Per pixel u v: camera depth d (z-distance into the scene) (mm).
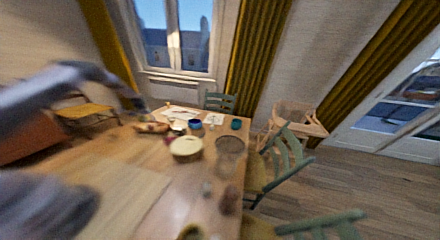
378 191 1201
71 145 1367
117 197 410
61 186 298
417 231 918
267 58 1202
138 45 1662
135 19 1481
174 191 451
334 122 1381
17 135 979
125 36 1580
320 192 1139
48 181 283
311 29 1123
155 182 468
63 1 1290
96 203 371
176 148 547
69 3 1331
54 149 1335
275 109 1374
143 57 1752
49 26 1250
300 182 1219
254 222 583
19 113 241
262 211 953
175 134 758
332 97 1238
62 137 1238
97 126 1789
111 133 728
